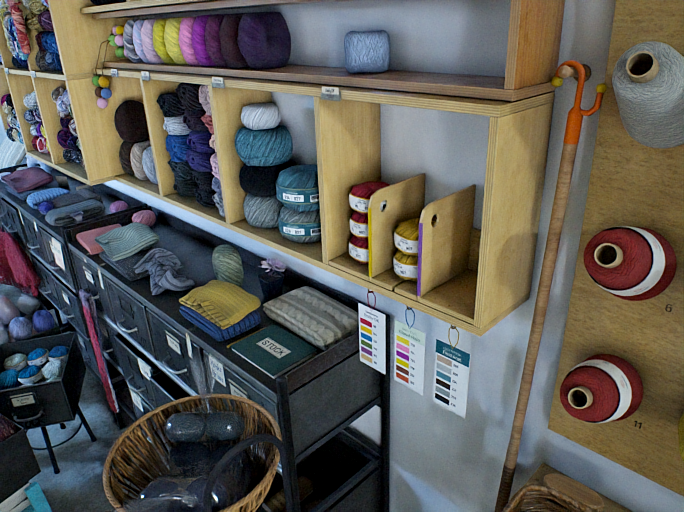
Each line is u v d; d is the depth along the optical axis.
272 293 1.679
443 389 1.163
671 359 0.925
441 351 1.130
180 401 1.257
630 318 0.957
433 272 1.111
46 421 2.204
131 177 2.078
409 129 1.222
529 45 0.843
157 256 1.820
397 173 1.292
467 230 1.165
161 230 2.273
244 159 1.426
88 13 1.872
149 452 1.214
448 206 1.082
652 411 0.981
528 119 0.908
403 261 1.144
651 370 0.958
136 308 1.799
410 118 1.210
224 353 1.423
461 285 1.138
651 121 0.708
